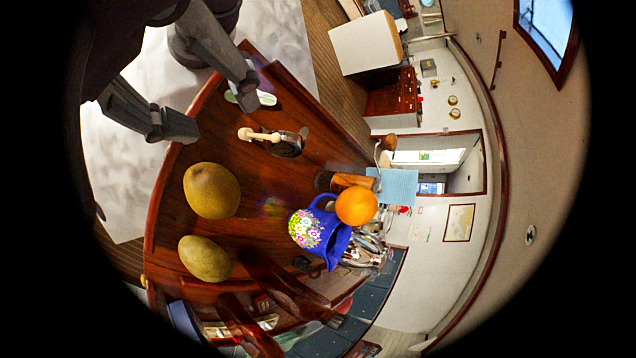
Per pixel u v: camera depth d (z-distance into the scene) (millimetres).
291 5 491
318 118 385
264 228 219
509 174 622
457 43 1902
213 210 111
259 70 262
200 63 227
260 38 385
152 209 68
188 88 230
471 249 623
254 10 366
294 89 305
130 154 105
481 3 762
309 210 261
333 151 422
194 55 209
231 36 274
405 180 481
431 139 2138
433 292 494
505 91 803
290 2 487
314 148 362
